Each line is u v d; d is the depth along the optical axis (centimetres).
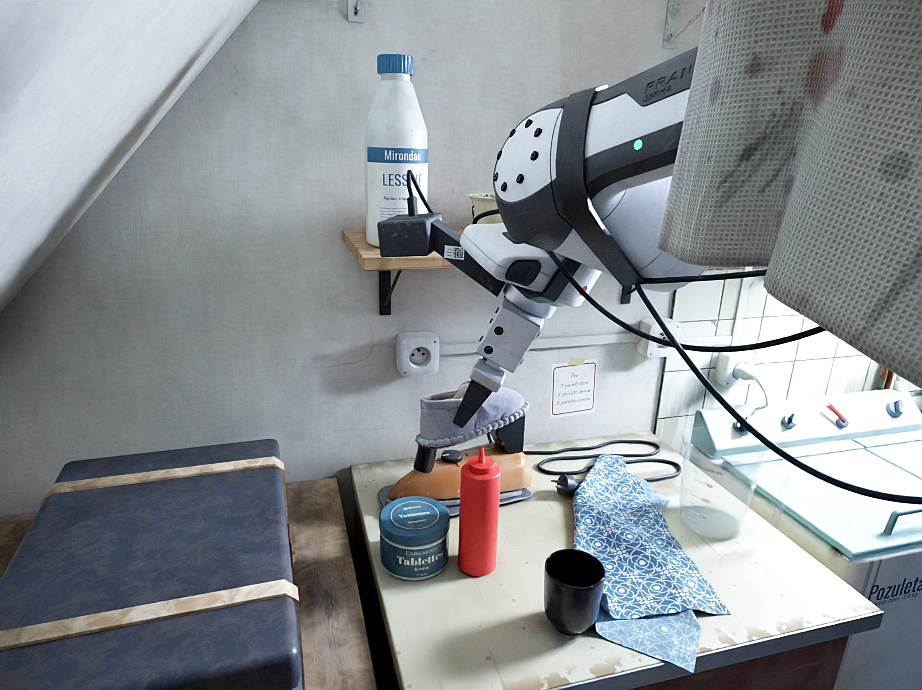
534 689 68.7
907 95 15.2
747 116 20.5
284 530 74.4
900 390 136.5
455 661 72.0
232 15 78.8
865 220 16.3
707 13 22.8
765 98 20.0
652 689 75.8
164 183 91.6
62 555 68.3
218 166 92.9
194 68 82.6
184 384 101.9
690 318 125.8
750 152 20.9
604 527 96.4
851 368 143.4
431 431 59.4
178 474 84.6
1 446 96.9
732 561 91.2
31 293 91.3
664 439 134.2
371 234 84.4
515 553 91.5
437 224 56.7
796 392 140.9
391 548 84.3
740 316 128.8
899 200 15.4
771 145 20.5
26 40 34.3
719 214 22.1
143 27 50.8
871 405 133.2
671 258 42.9
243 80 90.2
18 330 92.3
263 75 90.7
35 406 96.4
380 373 111.1
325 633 78.2
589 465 117.5
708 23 22.5
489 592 83.3
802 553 93.5
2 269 70.7
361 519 101.0
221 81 89.5
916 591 98.0
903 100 15.3
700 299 125.0
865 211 16.3
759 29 19.4
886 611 97.4
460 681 69.4
